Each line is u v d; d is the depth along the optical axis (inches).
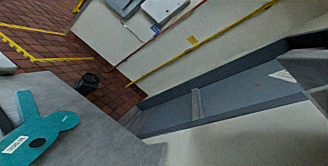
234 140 13.27
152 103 70.87
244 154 11.26
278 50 43.03
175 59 65.25
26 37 56.21
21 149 9.09
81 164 12.08
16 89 12.86
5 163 8.16
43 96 14.18
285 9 47.02
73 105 15.88
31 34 59.45
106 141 15.45
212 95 42.44
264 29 51.59
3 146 8.62
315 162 8.25
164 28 61.84
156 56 70.27
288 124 11.80
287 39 40.93
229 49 58.69
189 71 69.39
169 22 59.90
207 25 56.32
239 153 11.60
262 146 11.10
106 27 69.77
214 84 52.40
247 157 10.87
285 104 14.14
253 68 46.44
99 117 17.23
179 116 40.22
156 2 52.50
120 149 15.96
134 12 60.88
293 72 7.27
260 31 52.27
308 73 6.22
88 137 14.33
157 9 53.69
